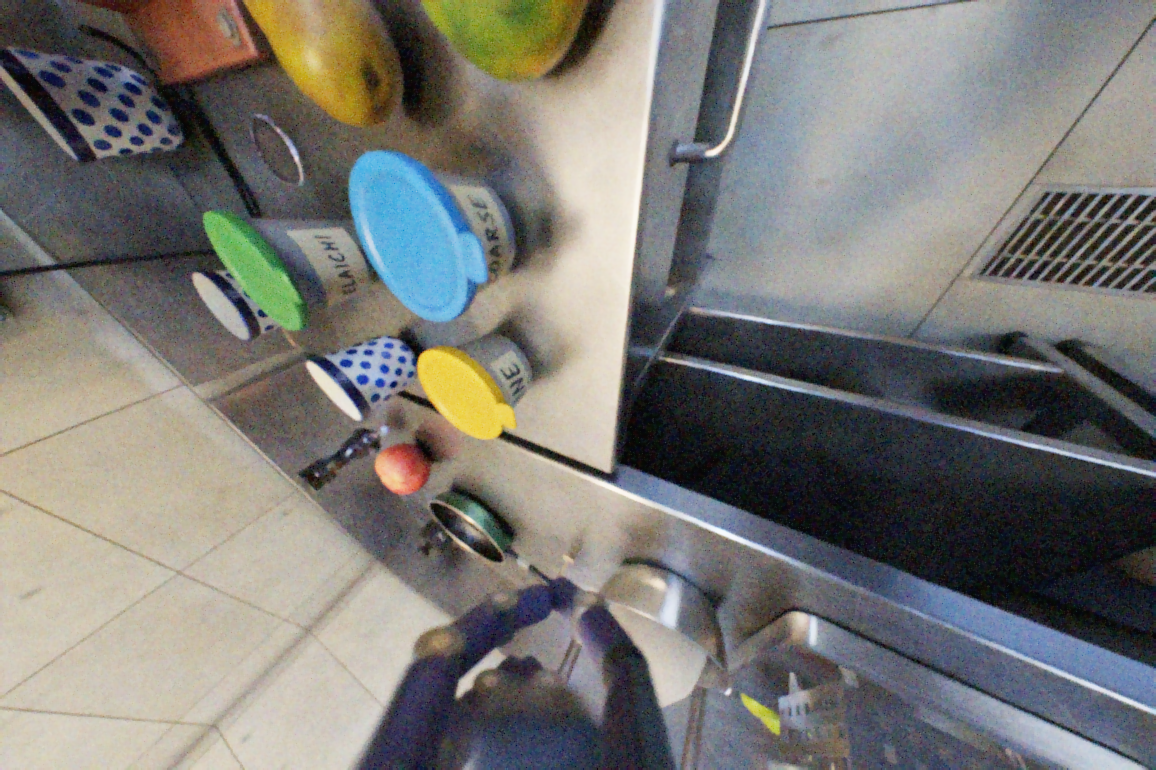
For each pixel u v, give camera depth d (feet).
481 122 0.588
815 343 2.349
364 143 0.743
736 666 1.222
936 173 1.994
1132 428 1.447
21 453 1.201
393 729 0.289
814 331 2.305
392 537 2.985
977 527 1.659
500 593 0.546
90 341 1.269
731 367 1.860
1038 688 0.745
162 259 1.319
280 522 2.135
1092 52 1.531
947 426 1.453
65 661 1.448
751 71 0.621
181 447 1.599
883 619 0.858
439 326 1.037
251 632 2.169
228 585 1.964
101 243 1.178
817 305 2.723
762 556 0.945
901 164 2.041
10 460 1.184
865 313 2.596
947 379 2.096
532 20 0.358
